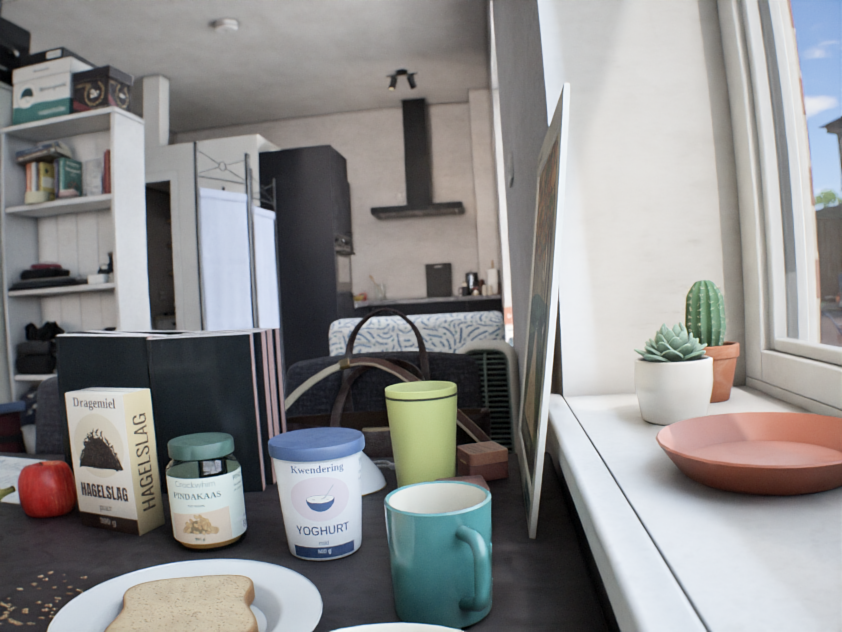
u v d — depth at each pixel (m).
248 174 3.342
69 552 0.600
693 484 0.440
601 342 0.837
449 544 0.441
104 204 2.459
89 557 0.589
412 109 6.419
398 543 0.454
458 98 6.483
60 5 3.543
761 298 0.762
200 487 0.606
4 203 2.387
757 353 0.776
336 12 4.210
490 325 2.812
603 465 0.512
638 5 0.815
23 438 2.223
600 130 0.827
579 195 0.833
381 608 0.490
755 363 0.783
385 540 0.638
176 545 0.630
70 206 2.417
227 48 4.664
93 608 0.445
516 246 2.129
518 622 0.454
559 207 0.605
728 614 0.255
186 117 6.381
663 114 0.818
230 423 0.813
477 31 4.706
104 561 0.581
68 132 2.510
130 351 0.808
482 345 1.829
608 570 0.336
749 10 0.733
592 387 0.841
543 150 0.854
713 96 0.810
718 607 0.263
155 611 0.430
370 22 4.428
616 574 0.315
